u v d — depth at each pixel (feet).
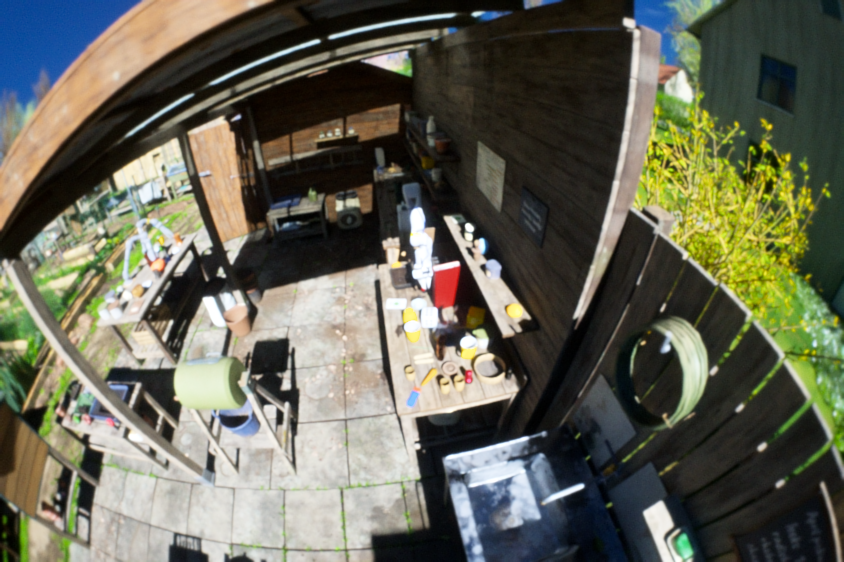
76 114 0.979
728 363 1.596
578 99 2.677
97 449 5.282
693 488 1.733
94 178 3.296
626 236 2.805
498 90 4.493
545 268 4.142
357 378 8.502
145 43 0.958
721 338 1.691
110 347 8.900
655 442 2.395
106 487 4.425
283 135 12.911
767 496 0.863
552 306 4.068
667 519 1.718
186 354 9.008
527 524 3.562
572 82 2.677
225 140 12.525
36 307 1.943
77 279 12.670
